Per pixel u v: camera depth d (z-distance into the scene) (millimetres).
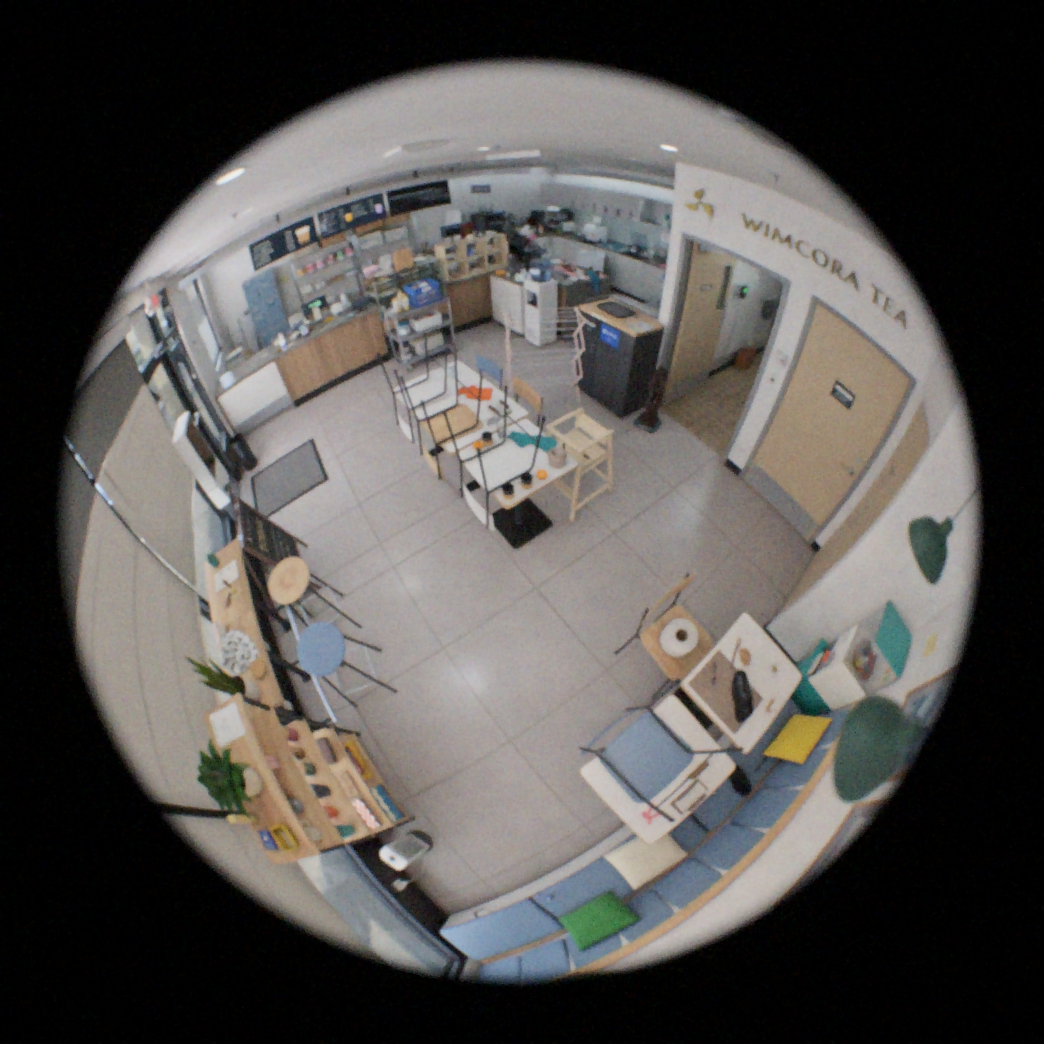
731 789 1477
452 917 1213
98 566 672
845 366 1784
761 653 1710
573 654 2530
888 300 1060
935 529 475
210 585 1725
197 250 1773
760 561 2868
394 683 2416
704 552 2953
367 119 455
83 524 609
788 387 2413
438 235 5993
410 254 3920
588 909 1042
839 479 2325
